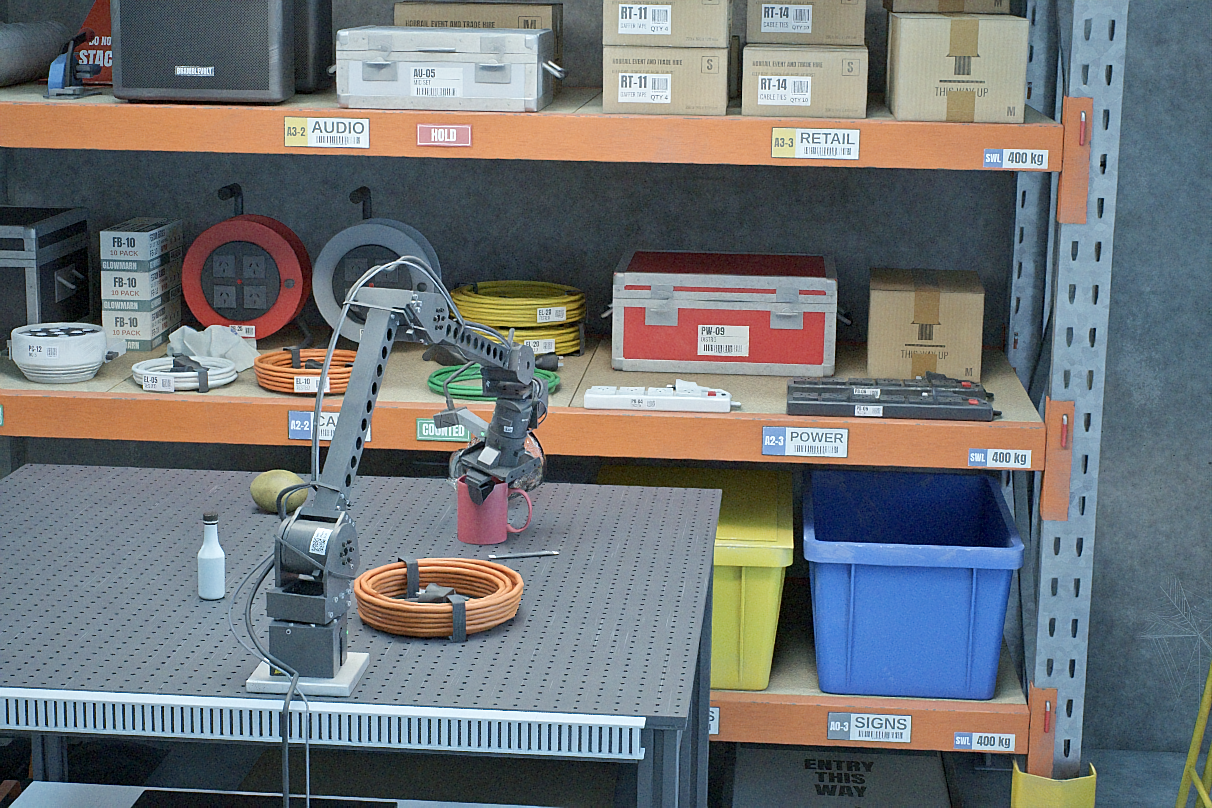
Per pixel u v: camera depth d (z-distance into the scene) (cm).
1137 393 474.7
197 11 385.5
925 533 451.2
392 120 383.7
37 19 477.9
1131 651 486.4
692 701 386.3
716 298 425.4
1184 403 474.4
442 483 384.1
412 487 380.9
